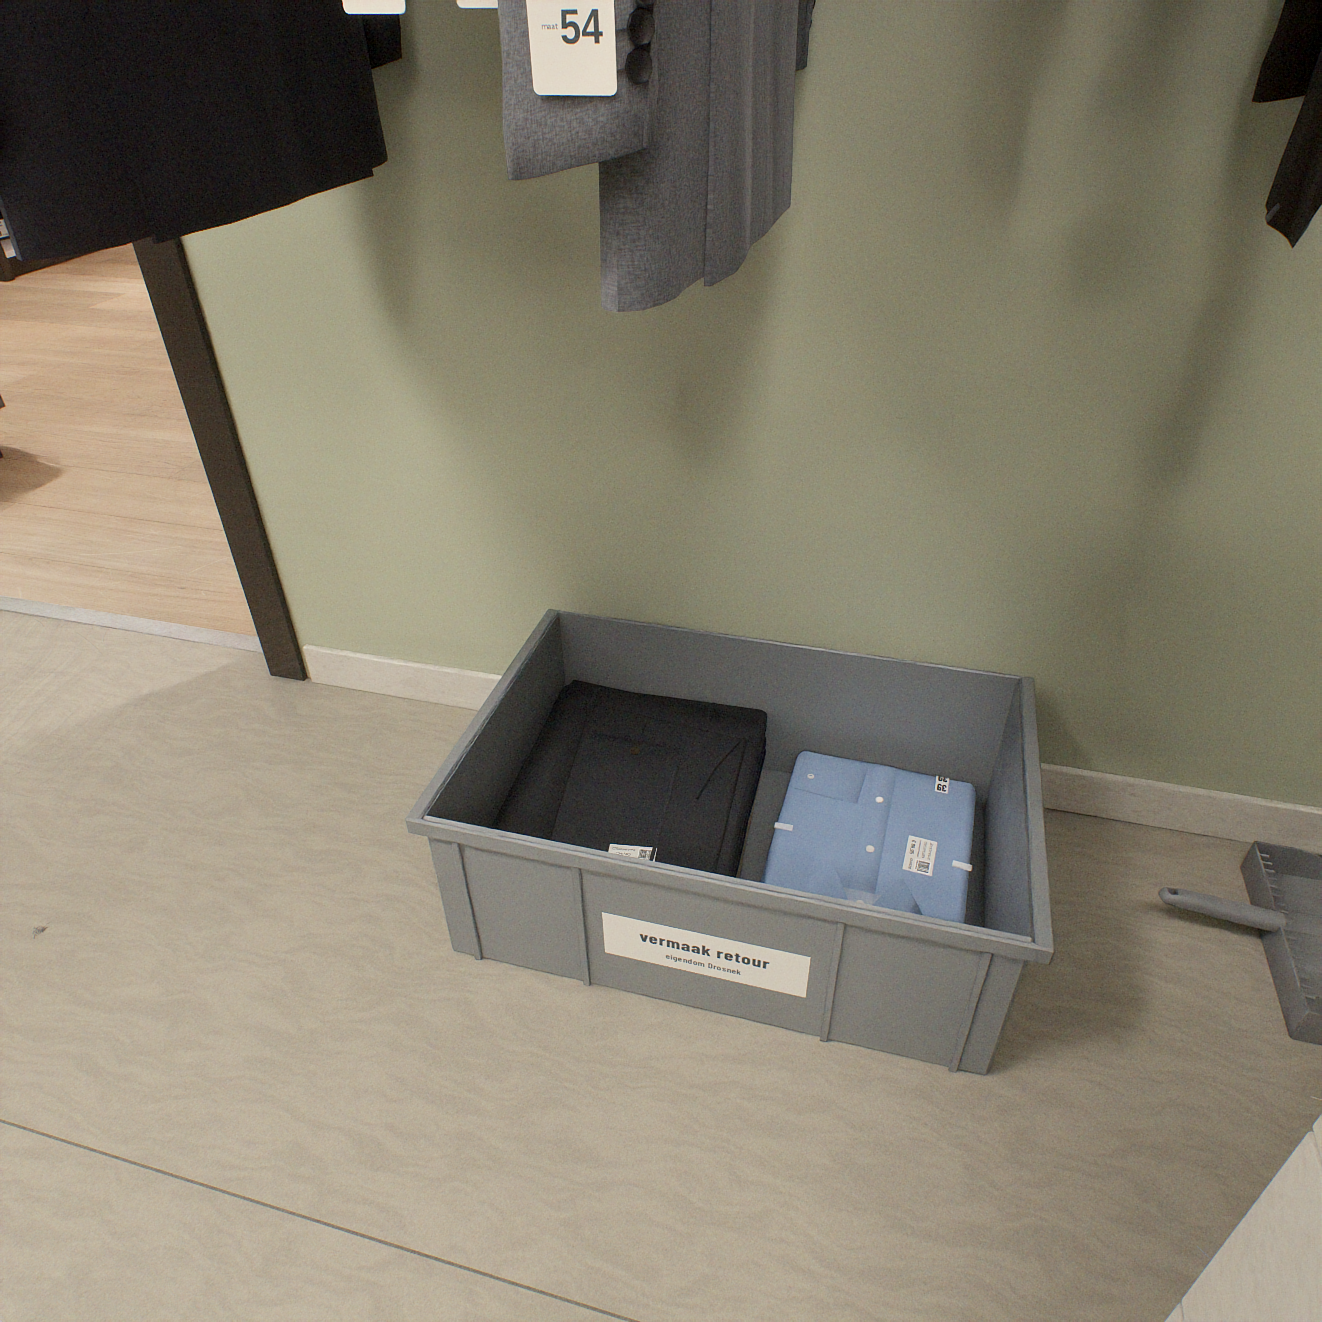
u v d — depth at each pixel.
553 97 0.433
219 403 1.251
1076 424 0.985
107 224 0.616
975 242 0.913
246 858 1.215
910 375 1.002
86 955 1.096
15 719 1.453
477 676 1.412
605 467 1.164
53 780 1.340
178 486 2.126
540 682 1.241
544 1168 0.892
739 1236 0.841
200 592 1.752
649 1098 0.946
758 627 1.239
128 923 1.133
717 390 1.069
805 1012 0.978
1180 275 0.883
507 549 1.276
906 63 0.847
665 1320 0.789
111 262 3.883
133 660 1.577
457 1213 0.860
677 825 1.080
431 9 0.925
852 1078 0.961
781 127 0.693
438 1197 0.872
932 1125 0.920
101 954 1.097
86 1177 0.891
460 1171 0.891
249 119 0.712
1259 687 1.098
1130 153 0.840
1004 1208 0.857
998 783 1.166
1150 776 1.207
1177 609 1.070
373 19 0.874
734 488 1.133
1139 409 0.960
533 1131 0.921
